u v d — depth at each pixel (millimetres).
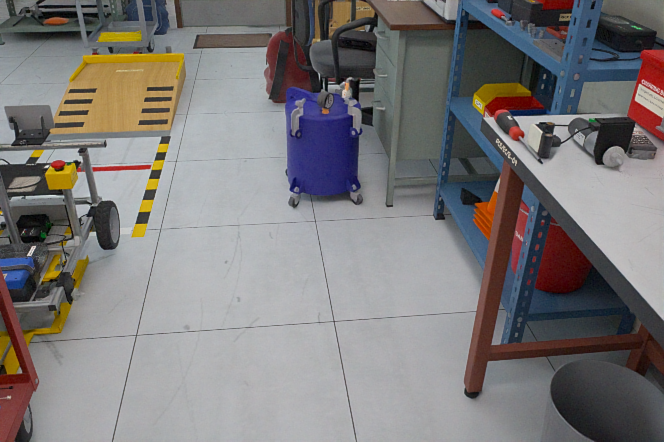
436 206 2369
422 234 2300
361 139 3060
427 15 2178
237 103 3472
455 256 2177
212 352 1738
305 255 2167
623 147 1050
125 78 3517
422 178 2429
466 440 1489
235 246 2209
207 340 1780
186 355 1726
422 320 1873
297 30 2729
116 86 3428
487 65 2232
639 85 1206
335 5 4648
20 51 4305
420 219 2395
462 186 2323
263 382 1642
